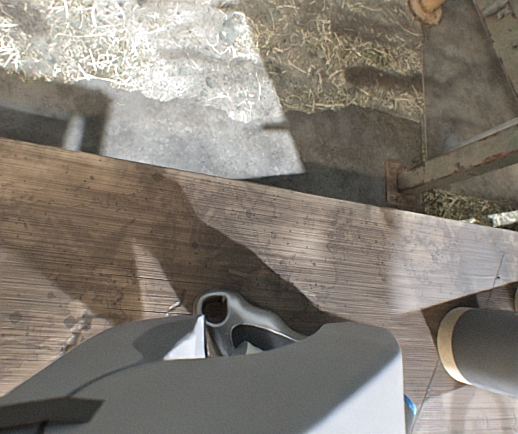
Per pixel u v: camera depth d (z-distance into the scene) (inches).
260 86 49.36
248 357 3.44
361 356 3.37
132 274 7.64
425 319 9.70
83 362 3.47
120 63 43.83
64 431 2.33
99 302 7.33
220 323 7.04
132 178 8.06
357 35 57.39
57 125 40.06
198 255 8.16
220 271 8.24
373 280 9.45
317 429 2.34
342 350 3.54
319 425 2.37
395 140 54.94
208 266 8.18
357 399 2.77
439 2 60.57
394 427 3.38
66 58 41.90
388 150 54.09
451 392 9.48
